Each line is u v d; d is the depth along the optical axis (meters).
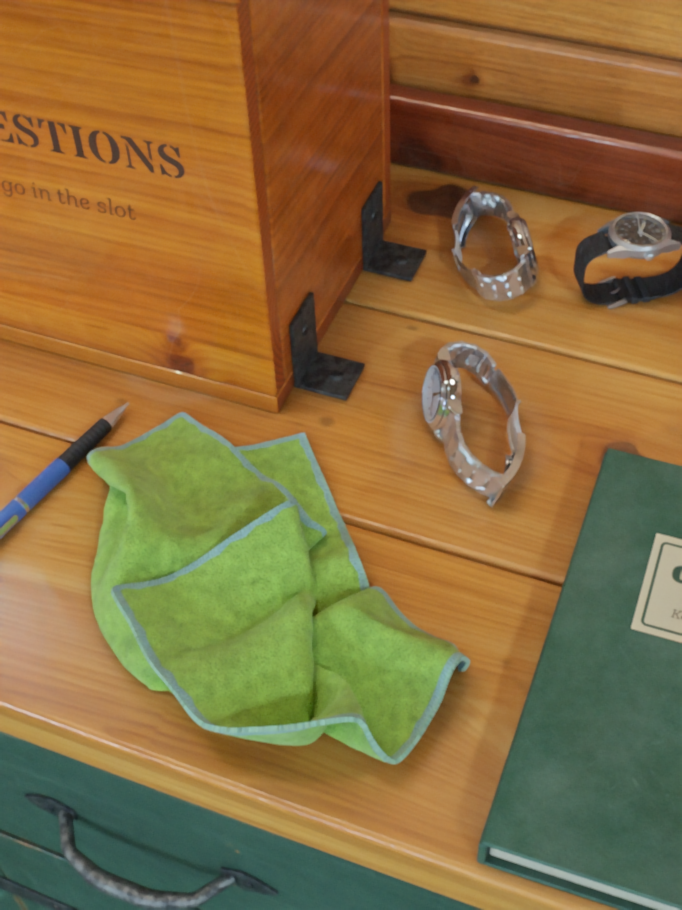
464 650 0.559
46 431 0.659
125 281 0.628
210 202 0.566
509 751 0.507
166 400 0.669
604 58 0.714
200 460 0.629
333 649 0.547
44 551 0.604
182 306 0.625
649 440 0.638
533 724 0.511
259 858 0.591
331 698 0.526
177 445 0.641
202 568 0.568
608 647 0.534
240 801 0.524
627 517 0.580
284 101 0.556
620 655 0.531
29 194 0.609
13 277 0.660
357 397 0.665
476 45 0.738
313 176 0.615
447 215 0.766
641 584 0.555
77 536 0.610
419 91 0.767
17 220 0.626
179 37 0.506
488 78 0.752
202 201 0.568
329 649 0.547
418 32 0.747
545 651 0.533
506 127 0.748
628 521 0.578
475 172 0.780
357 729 0.513
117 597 0.546
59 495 0.628
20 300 0.672
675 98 0.714
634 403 0.655
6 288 0.670
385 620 0.555
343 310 0.711
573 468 0.627
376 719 0.530
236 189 0.555
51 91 0.554
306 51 0.564
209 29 0.497
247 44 0.504
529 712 0.514
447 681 0.520
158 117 0.541
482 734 0.531
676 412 0.650
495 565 0.592
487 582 0.583
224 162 0.546
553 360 0.679
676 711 0.512
